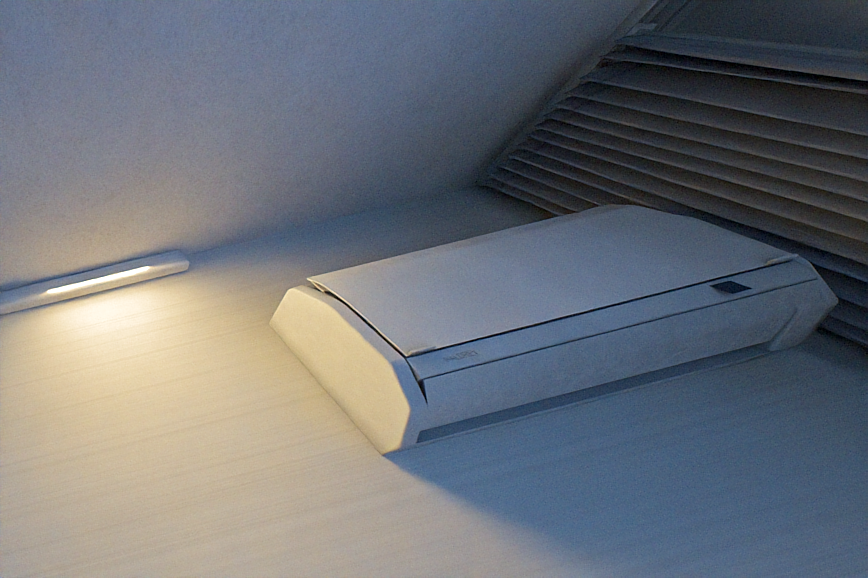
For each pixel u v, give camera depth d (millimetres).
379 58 694
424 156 913
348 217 1022
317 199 953
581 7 698
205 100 688
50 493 631
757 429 547
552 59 773
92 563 553
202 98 684
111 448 670
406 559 503
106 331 864
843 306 580
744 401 574
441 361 539
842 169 555
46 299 936
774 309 549
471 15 667
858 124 541
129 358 801
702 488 509
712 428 556
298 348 730
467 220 944
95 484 631
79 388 767
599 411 595
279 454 621
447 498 544
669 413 578
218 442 649
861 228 555
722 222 663
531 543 496
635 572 463
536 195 877
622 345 541
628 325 541
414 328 574
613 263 603
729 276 572
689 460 533
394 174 940
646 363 558
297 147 814
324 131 796
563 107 804
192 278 945
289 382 708
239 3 578
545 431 586
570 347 537
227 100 697
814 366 594
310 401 676
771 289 547
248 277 918
